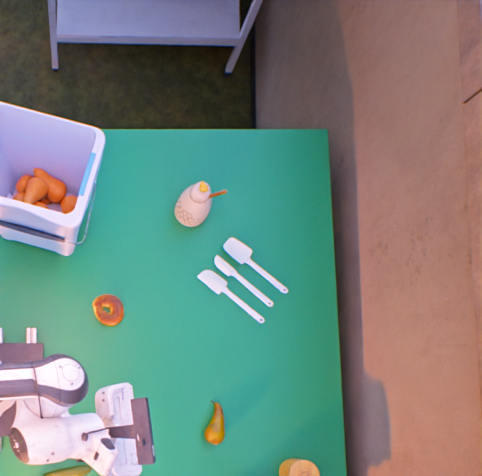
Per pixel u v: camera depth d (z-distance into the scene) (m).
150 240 1.435
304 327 1.407
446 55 1.124
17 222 1.245
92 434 0.844
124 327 1.409
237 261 1.428
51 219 1.091
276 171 1.456
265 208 1.444
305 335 1.405
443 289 1.114
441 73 1.138
